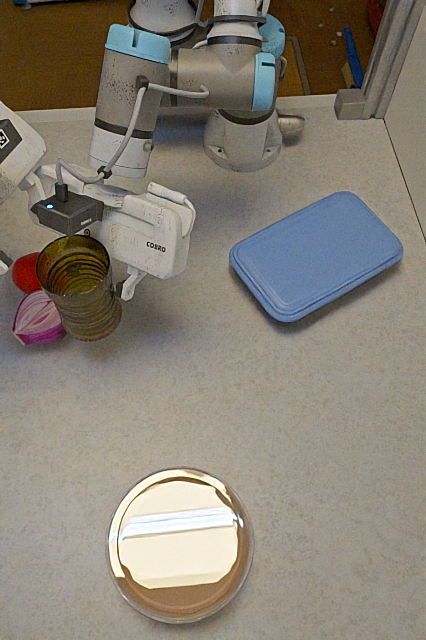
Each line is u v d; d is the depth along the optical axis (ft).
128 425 2.404
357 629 2.072
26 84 6.668
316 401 2.476
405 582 2.150
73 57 6.907
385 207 2.987
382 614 2.097
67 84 6.686
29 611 2.071
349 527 2.237
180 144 3.156
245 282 2.587
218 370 2.532
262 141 2.953
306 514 2.255
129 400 2.456
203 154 3.126
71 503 2.251
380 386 2.517
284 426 2.420
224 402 2.463
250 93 2.149
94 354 2.552
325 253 2.643
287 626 2.071
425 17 2.704
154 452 2.354
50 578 2.124
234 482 2.306
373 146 3.188
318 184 3.048
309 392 2.495
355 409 2.464
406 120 2.997
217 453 2.359
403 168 3.082
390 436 2.412
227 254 2.823
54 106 6.513
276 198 2.996
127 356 2.552
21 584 2.112
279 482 2.310
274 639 2.050
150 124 1.972
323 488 2.304
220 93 2.151
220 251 2.830
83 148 3.123
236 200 2.983
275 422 2.427
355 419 2.443
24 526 2.206
